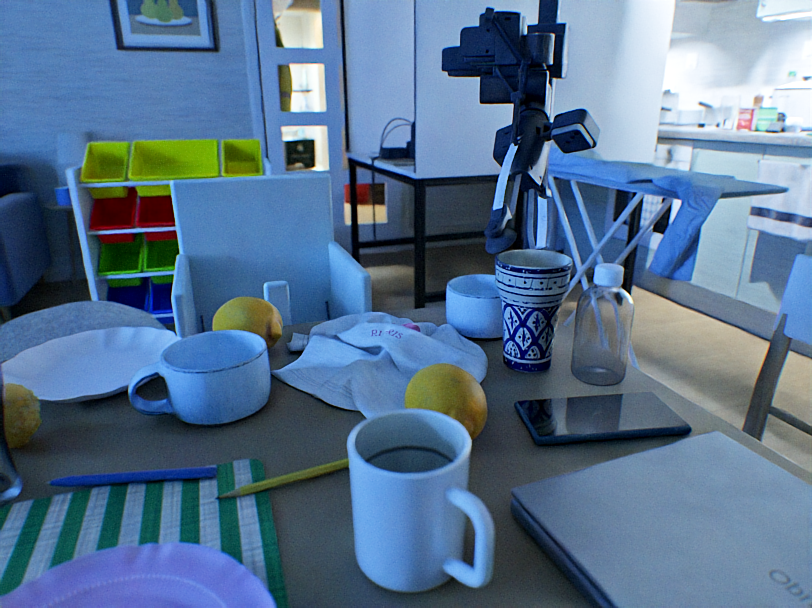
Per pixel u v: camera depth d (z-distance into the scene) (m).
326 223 1.314
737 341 2.633
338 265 1.250
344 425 0.576
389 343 0.677
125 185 2.448
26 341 1.516
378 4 3.250
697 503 0.425
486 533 0.332
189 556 0.387
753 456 0.480
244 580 0.367
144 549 0.392
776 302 2.517
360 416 0.592
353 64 3.305
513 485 0.483
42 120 3.346
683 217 1.287
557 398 0.603
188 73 3.515
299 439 0.552
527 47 0.757
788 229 2.359
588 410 0.579
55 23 3.223
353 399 0.603
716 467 0.466
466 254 4.185
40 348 0.710
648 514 0.414
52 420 0.589
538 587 0.381
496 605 0.368
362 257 4.125
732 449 0.490
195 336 0.630
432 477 0.345
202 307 1.281
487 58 0.812
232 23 3.508
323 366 0.686
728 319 2.843
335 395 0.613
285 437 0.556
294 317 1.360
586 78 2.523
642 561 0.371
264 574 0.391
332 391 0.622
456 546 0.379
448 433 0.406
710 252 2.821
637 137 2.712
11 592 0.357
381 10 3.265
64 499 0.467
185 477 0.485
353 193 3.501
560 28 1.073
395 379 0.663
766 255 2.536
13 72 3.230
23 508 0.457
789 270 2.443
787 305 0.909
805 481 0.486
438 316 0.868
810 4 2.484
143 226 2.517
